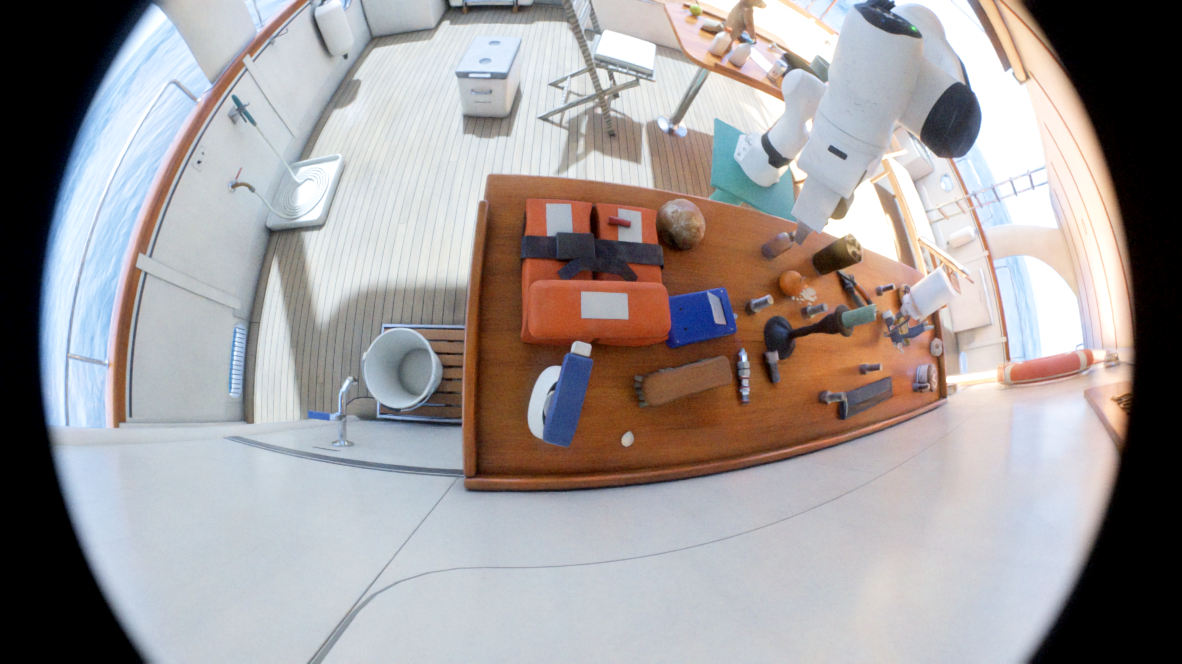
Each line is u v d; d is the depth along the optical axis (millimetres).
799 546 201
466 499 384
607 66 1250
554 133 1628
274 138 1018
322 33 951
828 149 213
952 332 2408
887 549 144
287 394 1120
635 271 500
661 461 513
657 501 390
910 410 690
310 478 340
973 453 226
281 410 1098
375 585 156
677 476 478
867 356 665
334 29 969
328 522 230
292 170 1251
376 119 1443
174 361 570
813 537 208
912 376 715
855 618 93
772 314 610
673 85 1924
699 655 107
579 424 499
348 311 1259
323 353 1200
